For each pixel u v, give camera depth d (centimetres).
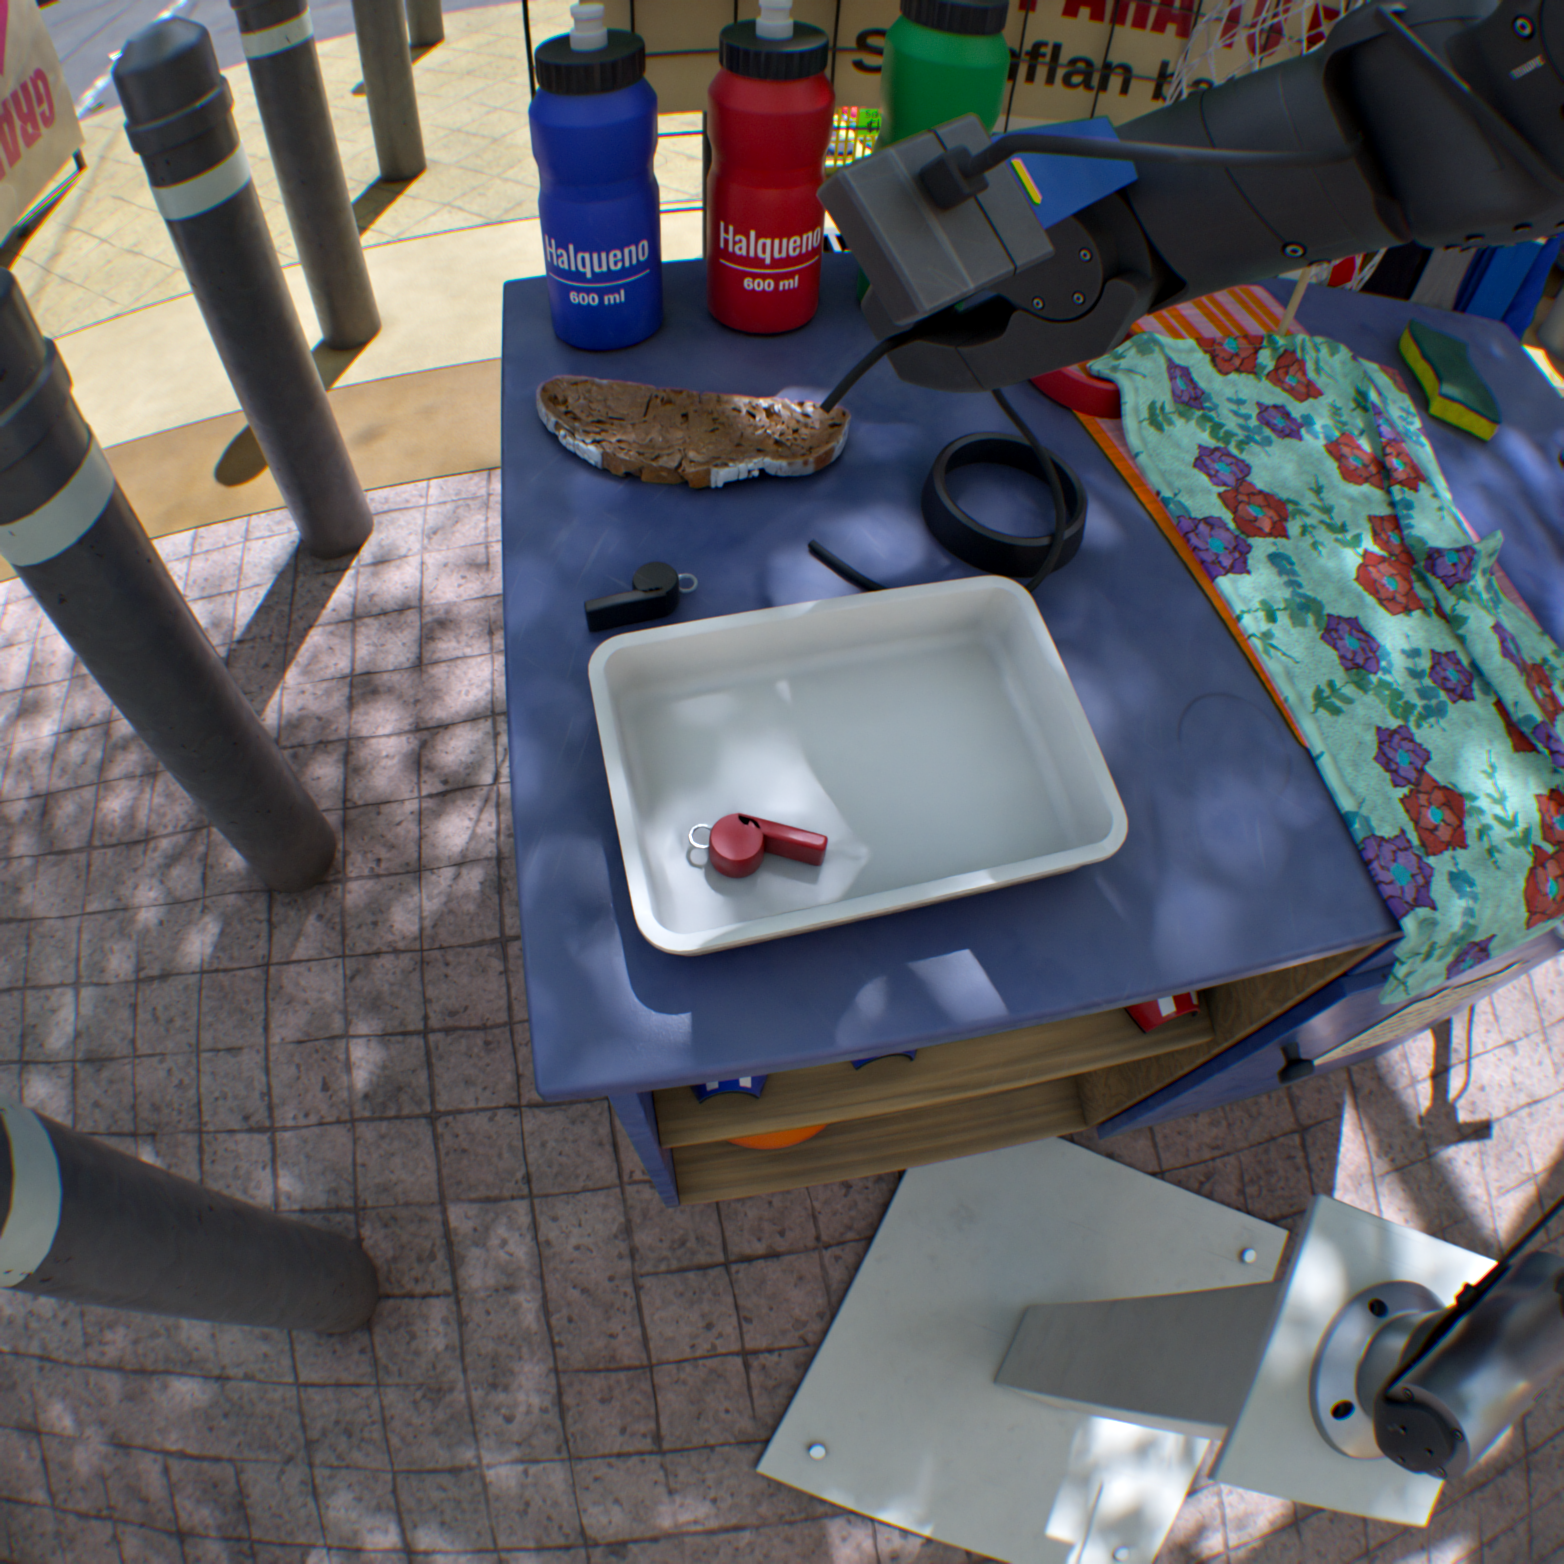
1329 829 46.3
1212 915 44.1
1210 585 52.7
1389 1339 40.5
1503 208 17.0
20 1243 41.8
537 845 44.9
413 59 251.2
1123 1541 91.0
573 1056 40.8
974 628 49.8
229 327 107.6
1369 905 44.5
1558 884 44.9
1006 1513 93.5
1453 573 51.0
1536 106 13.8
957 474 55.7
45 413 58.1
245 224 97.0
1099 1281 106.1
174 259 197.6
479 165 210.6
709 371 59.2
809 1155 105.0
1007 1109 107.5
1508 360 69.3
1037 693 47.1
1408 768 47.6
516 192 203.2
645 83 45.7
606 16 76.3
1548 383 68.7
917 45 43.8
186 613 86.3
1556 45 11.9
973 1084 74.9
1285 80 20.3
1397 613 52.3
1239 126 21.9
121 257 201.0
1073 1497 94.1
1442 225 19.0
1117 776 47.2
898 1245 108.3
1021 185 21.6
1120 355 58.8
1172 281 29.4
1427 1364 34.1
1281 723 49.0
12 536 63.3
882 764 46.8
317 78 126.8
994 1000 42.3
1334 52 18.3
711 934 39.6
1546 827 46.3
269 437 126.3
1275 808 46.7
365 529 151.7
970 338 34.7
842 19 79.7
